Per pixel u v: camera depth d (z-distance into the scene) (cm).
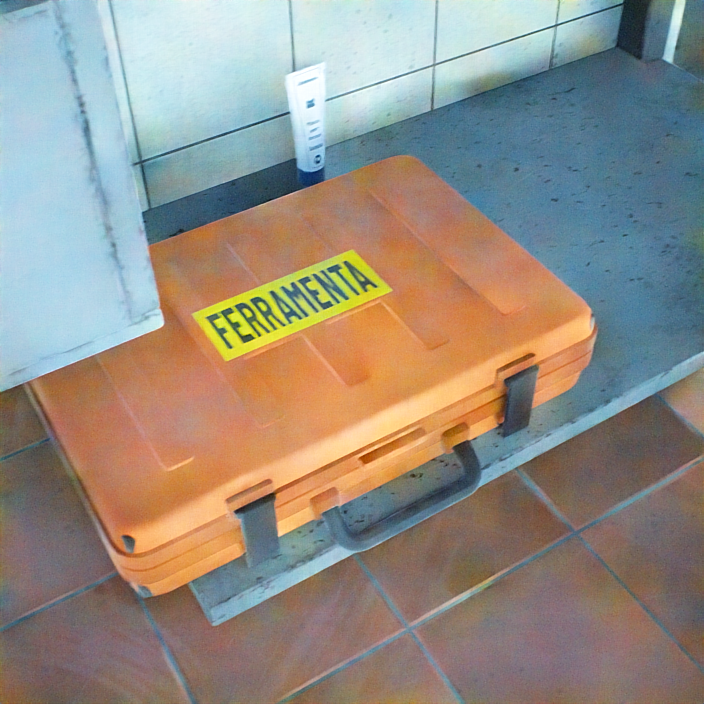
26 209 38.8
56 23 34.9
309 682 87.2
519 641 89.7
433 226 90.9
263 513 70.9
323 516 75.5
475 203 108.7
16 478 103.8
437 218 92.2
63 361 45.7
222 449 72.9
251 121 114.8
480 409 80.8
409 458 80.4
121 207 42.2
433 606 92.4
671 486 101.8
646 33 128.6
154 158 110.8
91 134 39.3
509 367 78.9
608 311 96.0
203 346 80.2
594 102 123.4
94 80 37.9
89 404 76.2
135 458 72.4
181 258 88.6
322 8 110.4
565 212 107.4
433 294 84.7
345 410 75.4
